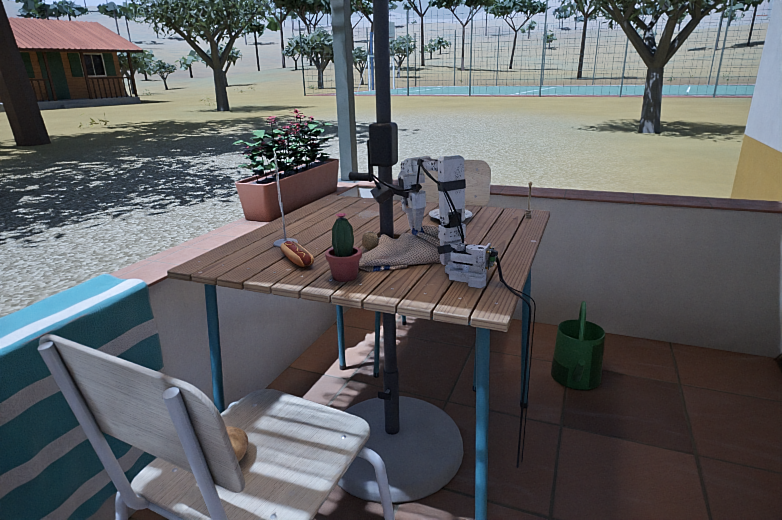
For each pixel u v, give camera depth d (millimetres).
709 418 1756
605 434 1695
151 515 1419
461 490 1481
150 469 963
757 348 2116
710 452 1603
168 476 945
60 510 1199
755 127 3772
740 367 2044
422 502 1442
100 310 1247
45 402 1144
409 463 1500
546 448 1635
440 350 2218
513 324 2428
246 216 1945
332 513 1413
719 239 2031
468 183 2088
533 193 2268
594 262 2244
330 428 1062
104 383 715
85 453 1254
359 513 1411
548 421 1759
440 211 1076
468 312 946
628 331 2292
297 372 2080
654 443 1647
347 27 2368
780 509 1393
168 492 909
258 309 1878
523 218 1561
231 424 1081
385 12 1181
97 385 730
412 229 1227
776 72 3454
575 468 1552
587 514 1393
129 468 1371
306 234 1423
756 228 1970
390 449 1544
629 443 1648
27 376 1100
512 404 1852
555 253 2295
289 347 2114
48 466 1169
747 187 3789
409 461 1506
